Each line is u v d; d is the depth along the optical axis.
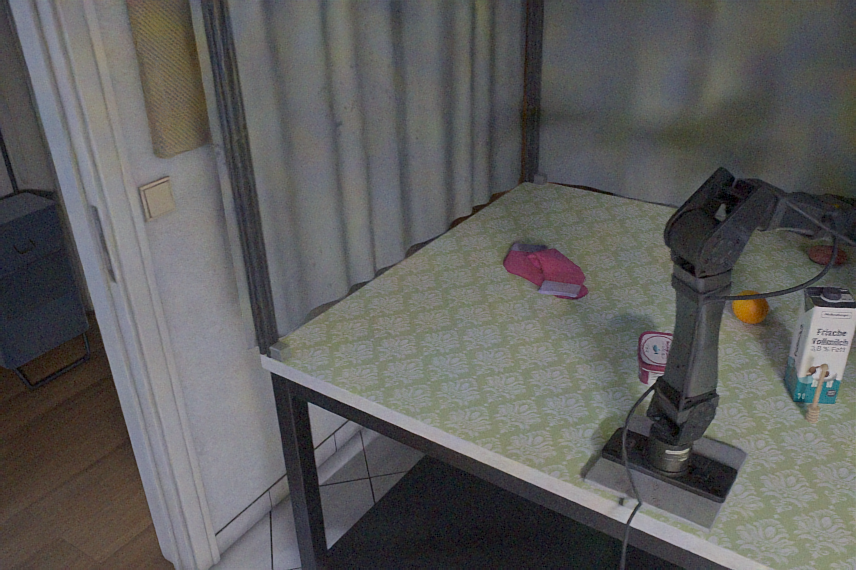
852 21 1.677
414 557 1.850
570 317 1.604
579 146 2.186
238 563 2.155
